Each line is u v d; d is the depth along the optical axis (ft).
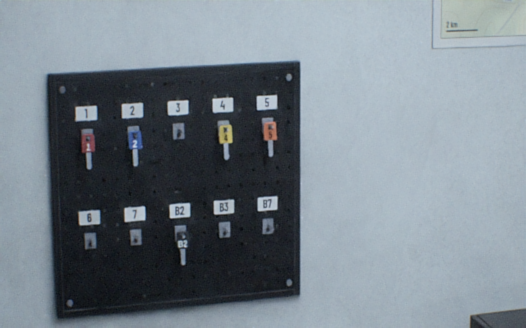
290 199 7.638
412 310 8.070
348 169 7.771
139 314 7.567
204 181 7.468
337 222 7.815
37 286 7.361
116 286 7.434
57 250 7.296
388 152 7.825
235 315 7.739
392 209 7.902
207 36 7.375
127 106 7.257
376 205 7.867
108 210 7.338
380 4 7.635
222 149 7.463
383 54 7.699
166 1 7.270
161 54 7.318
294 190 7.635
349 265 7.890
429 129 7.874
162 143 7.356
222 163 7.479
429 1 7.720
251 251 7.629
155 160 7.362
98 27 7.188
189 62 7.373
